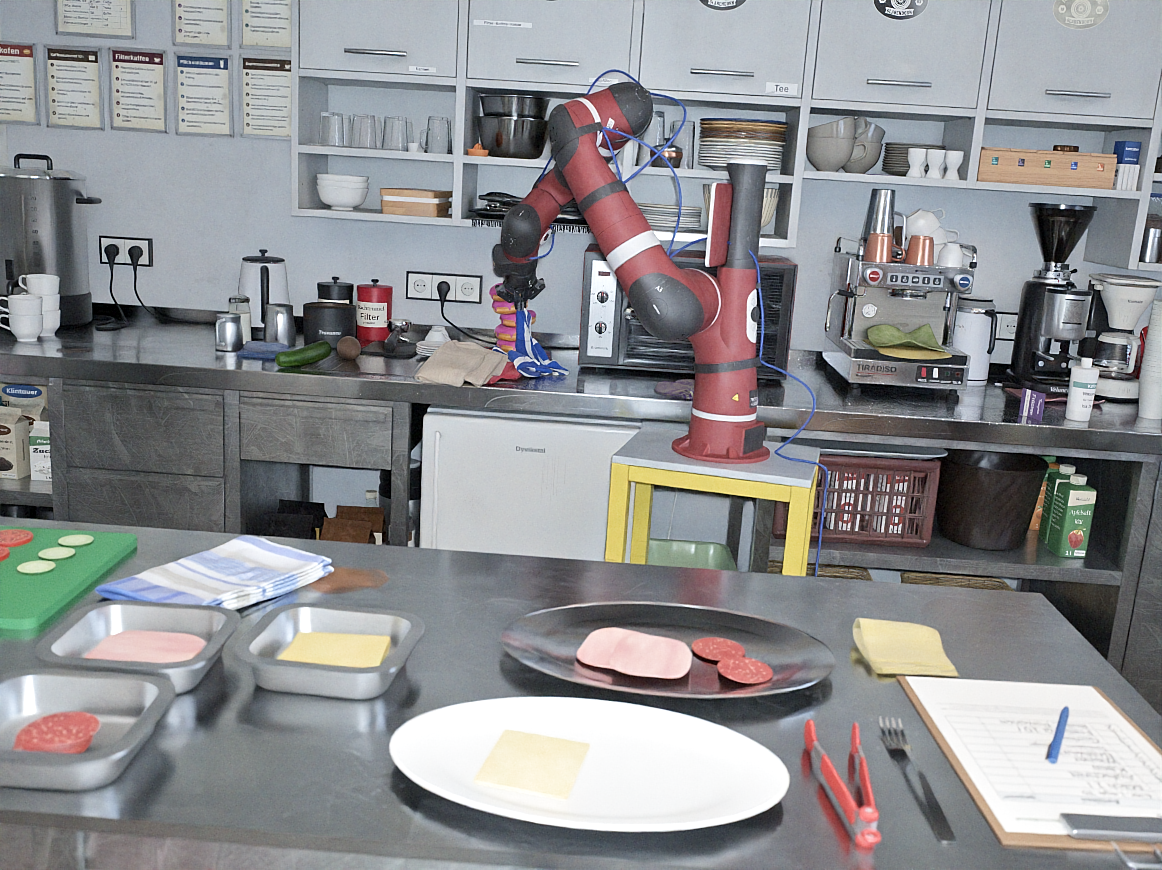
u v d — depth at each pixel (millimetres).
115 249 3274
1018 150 2846
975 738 1108
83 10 3154
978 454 2992
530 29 2831
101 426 2739
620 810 941
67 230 3043
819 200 3184
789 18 2796
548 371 2837
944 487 2838
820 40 2804
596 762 1015
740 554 3438
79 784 923
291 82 2888
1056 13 2763
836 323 3023
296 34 2860
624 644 1270
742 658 1254
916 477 2898
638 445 2379
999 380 3158
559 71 2851
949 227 3184
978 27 2779
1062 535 2771
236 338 2895
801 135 2858
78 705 1044
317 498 3462
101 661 1077
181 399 2688
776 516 2765
